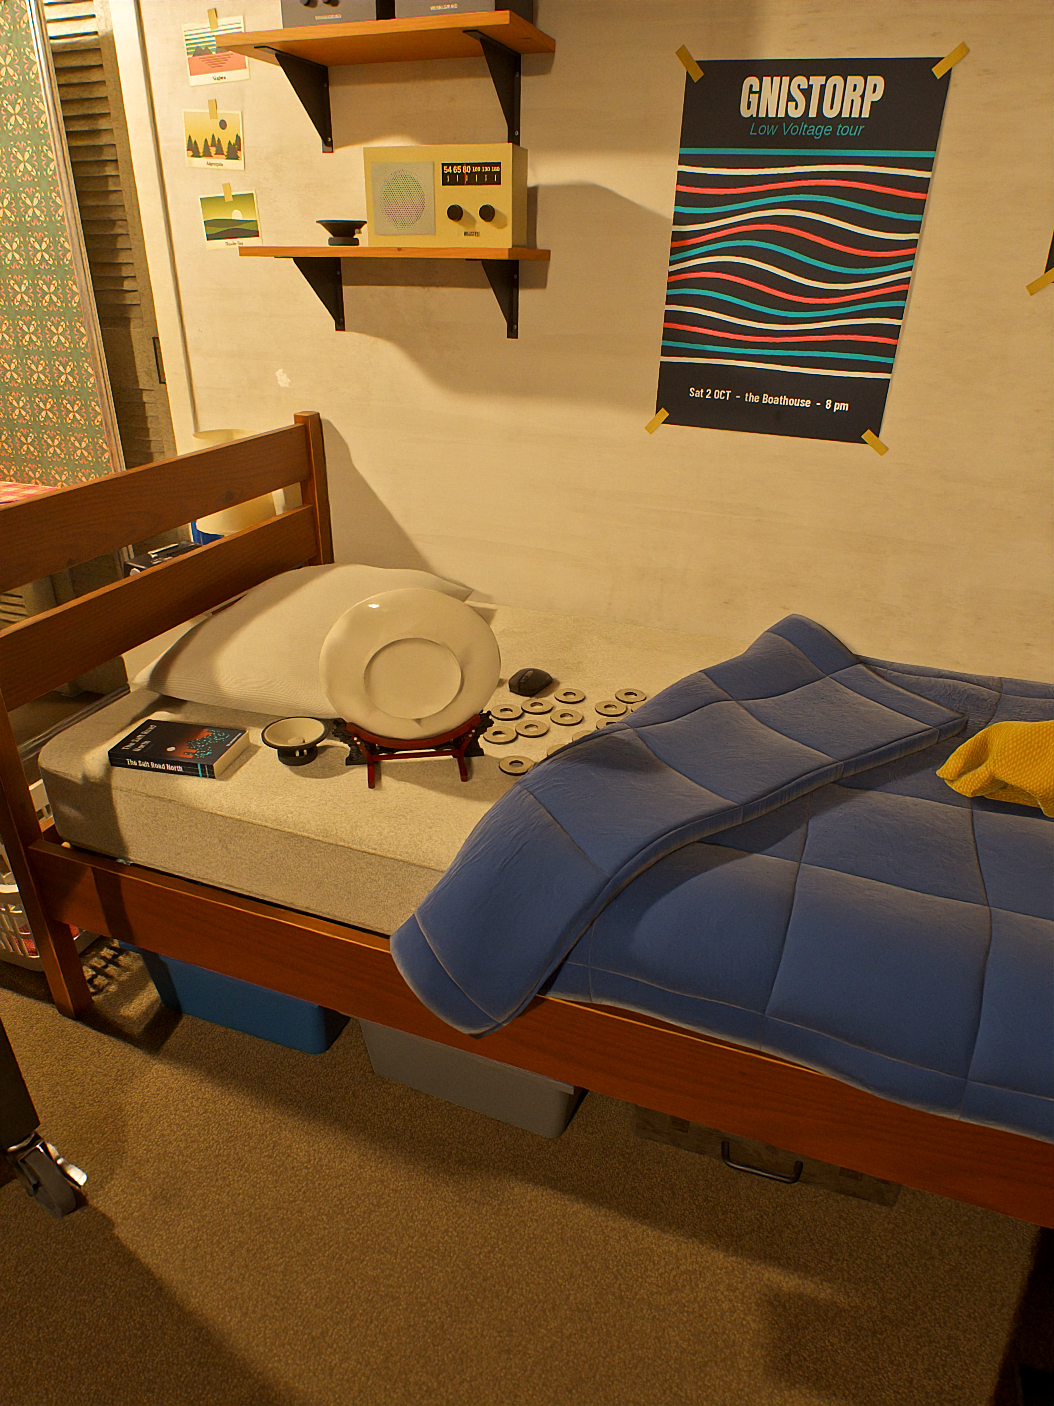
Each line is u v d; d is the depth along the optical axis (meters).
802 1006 0.977
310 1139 1.382
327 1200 1.292
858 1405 1.062
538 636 1.796
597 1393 1.072
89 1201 1.280
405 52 1.537
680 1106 1.152
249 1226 1.254
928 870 1.096
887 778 1.292
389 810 1.227
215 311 1.965
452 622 1.210
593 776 1.198
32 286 2.000
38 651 1.386
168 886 1.336
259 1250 1.223
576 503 1.869
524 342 1.760
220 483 1.720
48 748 1.374
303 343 1.925
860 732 1.352
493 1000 1.036
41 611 2.620
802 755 1.284
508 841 1.088
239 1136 1.384
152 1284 1.177
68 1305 1.149
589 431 1.792
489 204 1.529
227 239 1.880
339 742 1.397
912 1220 1.276
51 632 1.404
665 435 1.743
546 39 1.474
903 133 1.400
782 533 1.747
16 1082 1.176
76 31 1.863
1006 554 1.620
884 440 1.610
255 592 1.693
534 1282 1.192
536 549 1.947
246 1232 1.246
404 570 1.828
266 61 1.616
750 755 1.286
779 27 1.397
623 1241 1.245
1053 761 1.146
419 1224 1.262
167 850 1.339
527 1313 1.156
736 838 1.153
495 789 1.281
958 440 1.567
